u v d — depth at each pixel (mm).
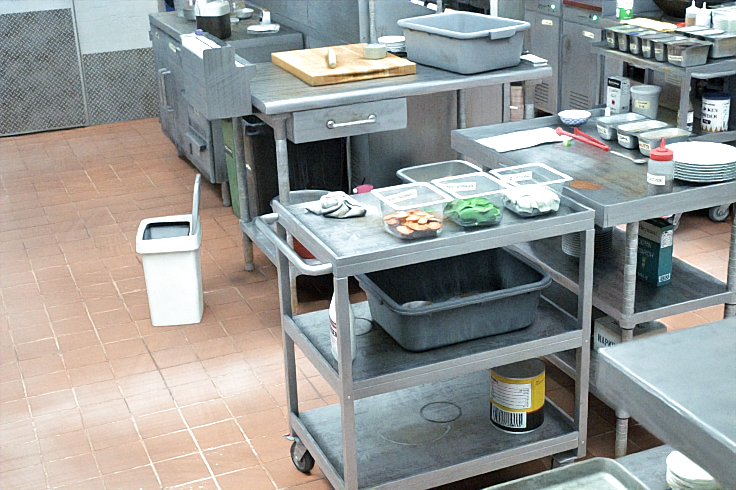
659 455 1669
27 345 4202
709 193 2957
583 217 2791
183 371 3943
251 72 4031
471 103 5101
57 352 4135
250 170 5053
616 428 3161
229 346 4123
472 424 3126
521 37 4298
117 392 3811
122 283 4756
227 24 5439
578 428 3022
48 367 4016
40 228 5488
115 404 3731
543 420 3114
